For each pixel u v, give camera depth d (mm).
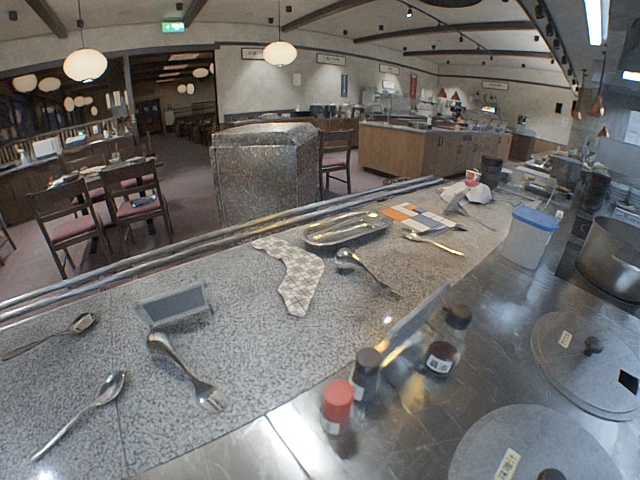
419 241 738
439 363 349
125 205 2026
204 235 912
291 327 467
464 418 296
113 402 303
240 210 1879
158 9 2853
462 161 4223
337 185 3782
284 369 388
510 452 236
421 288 555
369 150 4213
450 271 607
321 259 662
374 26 4537
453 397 328
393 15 3766
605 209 1075
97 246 2265
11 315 500
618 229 555
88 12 2283
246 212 1878
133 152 2933
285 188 1734
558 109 5323
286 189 1736
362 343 432
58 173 3096
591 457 198
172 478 228
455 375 361
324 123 5613
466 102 7661
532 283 546
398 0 2830
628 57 1463
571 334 386
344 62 5870
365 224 832
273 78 5101
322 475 248
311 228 748
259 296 540
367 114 6566
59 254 2145
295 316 491
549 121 5716
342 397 260
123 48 3234
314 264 638
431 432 286
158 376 357
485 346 403
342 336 447
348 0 3166
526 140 6061
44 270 1880
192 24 3699
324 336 448
